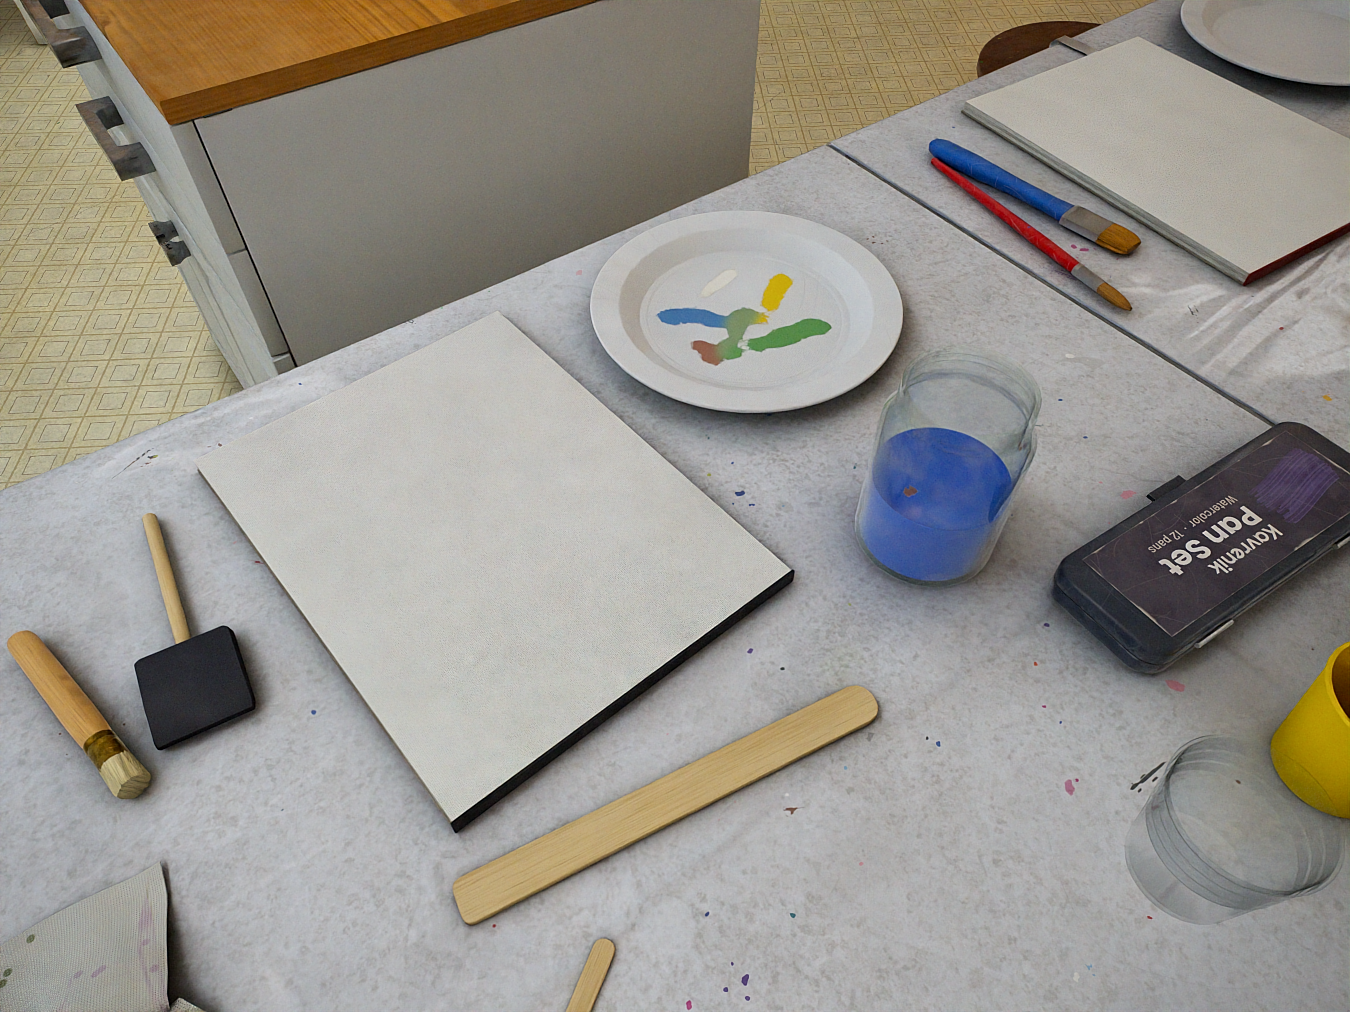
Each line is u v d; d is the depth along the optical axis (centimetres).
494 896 43.3
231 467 59.0
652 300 70.4
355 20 86.2
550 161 102.4
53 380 170.4
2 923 43.3
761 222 74.4
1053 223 76.9
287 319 96.2
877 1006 41.0
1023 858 44.9
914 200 79.9
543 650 50.8
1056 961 42.1
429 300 104.9
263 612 53.6
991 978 41.7
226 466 59.1
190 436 62.2
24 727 49.3
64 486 59.5
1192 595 51.3
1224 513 54.8
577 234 111.2
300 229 90.8
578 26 94.2
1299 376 65.5
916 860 44.9
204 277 122.8
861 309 68.6
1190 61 93.5
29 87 235.2
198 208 89.5
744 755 47.6
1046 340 68.0
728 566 54.2
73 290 186.3
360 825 45.9
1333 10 98.2
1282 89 89.9
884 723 49.3
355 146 88.7
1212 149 81.6
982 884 44.2
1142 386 65.0
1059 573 52.6
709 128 112.7
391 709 48.6
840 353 66.3
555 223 108.3
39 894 44.0
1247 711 49.8
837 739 48.5
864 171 81.8
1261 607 53.9
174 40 83.5
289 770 47.7
